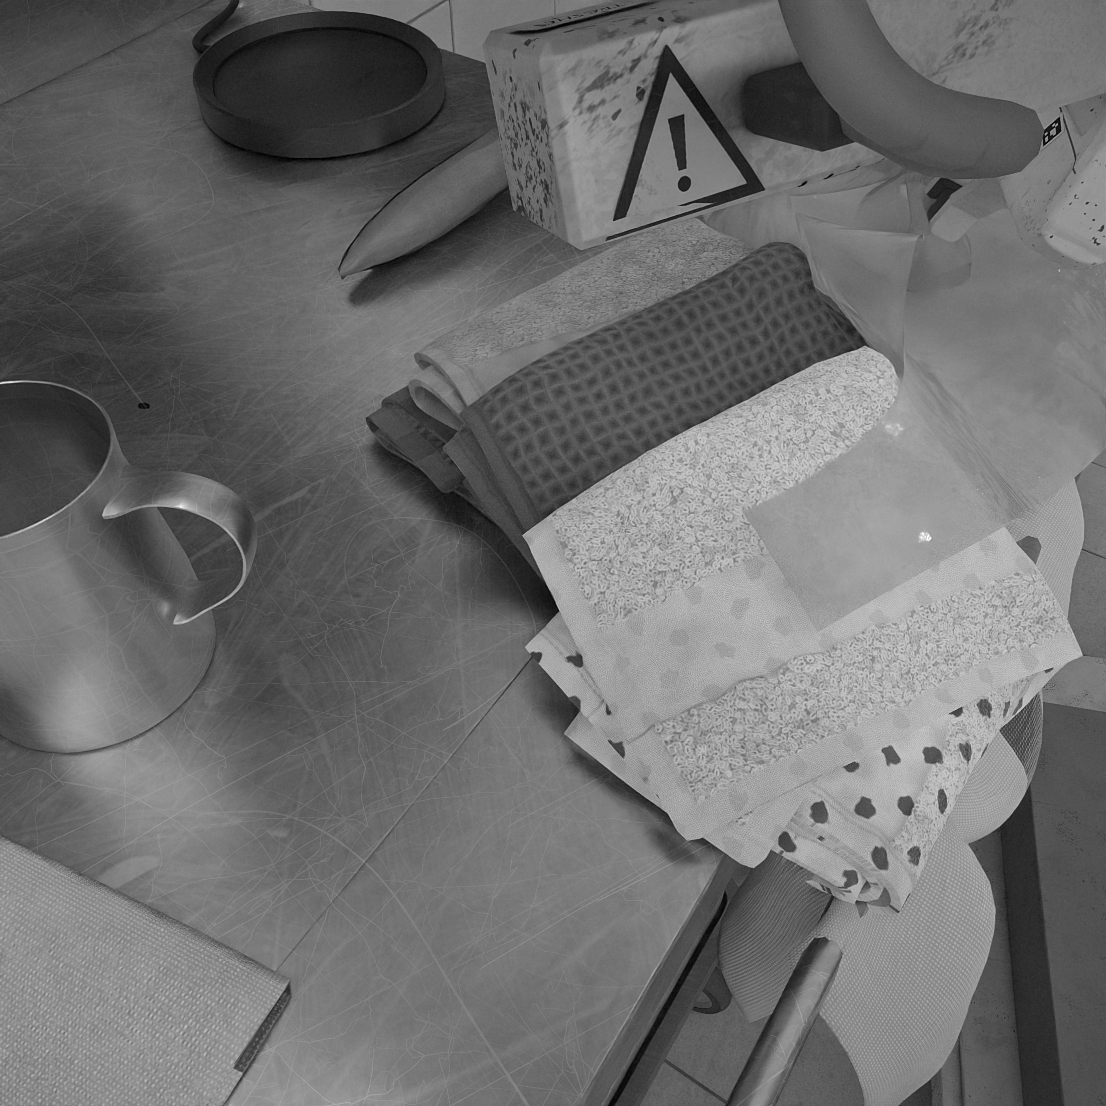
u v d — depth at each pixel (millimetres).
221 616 468
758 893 497
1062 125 469
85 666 393
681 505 425
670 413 464
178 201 680
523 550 464
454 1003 362
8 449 415
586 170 136
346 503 511
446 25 1155
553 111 133
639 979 367
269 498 514
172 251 645
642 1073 1015
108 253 644
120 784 416
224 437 541
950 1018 420
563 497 456
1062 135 467
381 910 383
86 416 398
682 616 417
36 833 403
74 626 380
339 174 701
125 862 395
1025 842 1125
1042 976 1027
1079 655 453
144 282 625
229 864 394
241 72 756
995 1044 1068
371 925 379
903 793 402
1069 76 156
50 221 665
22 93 767
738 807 384
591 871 392
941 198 553
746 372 481
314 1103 343
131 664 404
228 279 627
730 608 417
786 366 487
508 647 457
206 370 575
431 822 405
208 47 798
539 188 145
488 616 467
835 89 95
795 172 147
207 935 373
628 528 424
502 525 463
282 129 697
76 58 789
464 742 427
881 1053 404
